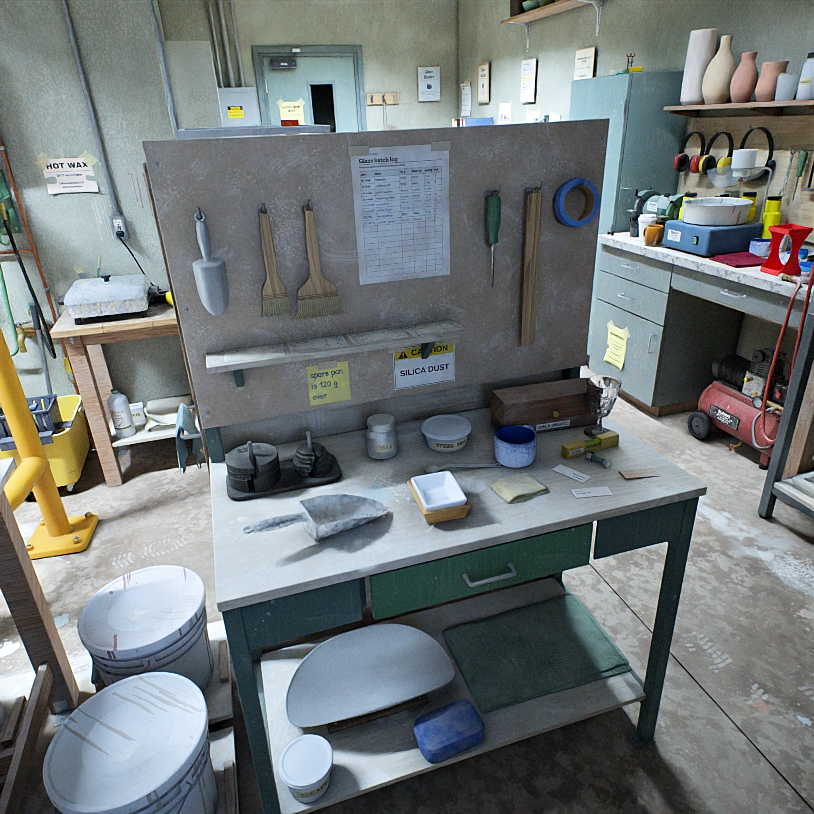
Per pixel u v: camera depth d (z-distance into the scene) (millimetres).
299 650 1760
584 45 4106
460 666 1680
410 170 1309
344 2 5519
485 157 1347
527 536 1195
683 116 3343
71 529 2540
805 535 2391
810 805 1494
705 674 1831
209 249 1213
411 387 1522
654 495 1272
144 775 1226
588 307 1585
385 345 1354
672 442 3075
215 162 1192
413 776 1583
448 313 1471
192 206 1210
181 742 1286
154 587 1713
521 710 1559
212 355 1318
